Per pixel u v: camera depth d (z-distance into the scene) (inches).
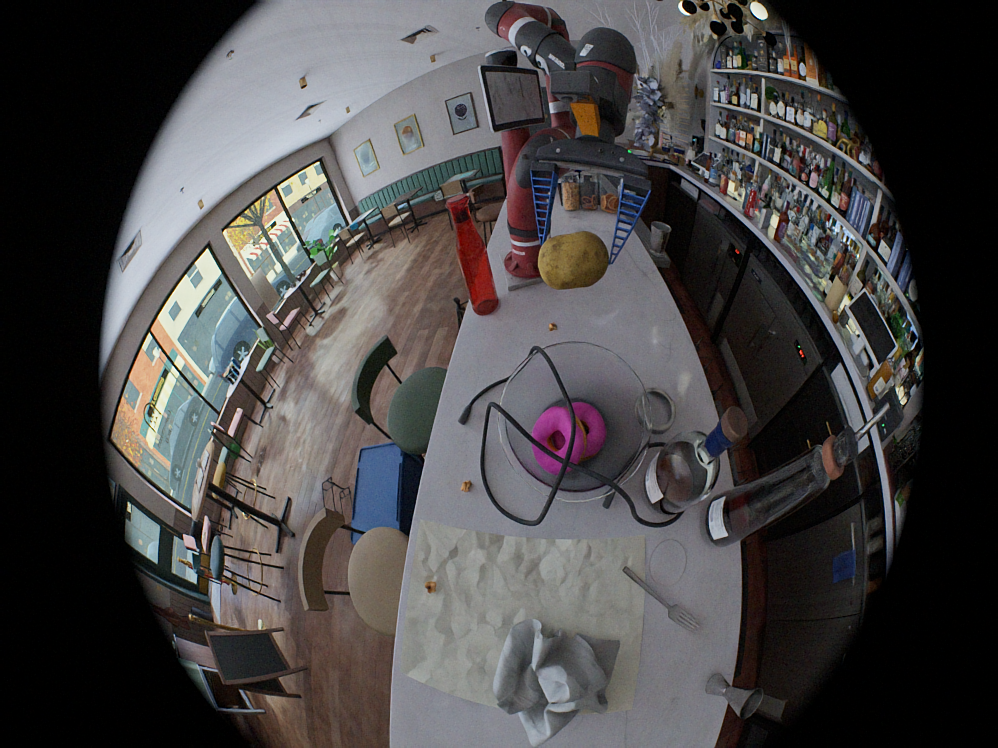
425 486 17.27
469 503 16.08
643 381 18.63
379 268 151.64
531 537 14.11
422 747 4.77
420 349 90.65
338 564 48.78
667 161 72.09
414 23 35.35
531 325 24.57
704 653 6.26
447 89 118.87
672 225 84.50
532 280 27.99
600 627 9.90
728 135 38.22
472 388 21.60
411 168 173.72
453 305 102.11
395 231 198.51
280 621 33.17
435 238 155.58
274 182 92.49
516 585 12.47
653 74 47.51
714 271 57.88
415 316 104.07
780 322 31.45
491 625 11.13
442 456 18.47
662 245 27.25
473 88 119.54
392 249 167.85
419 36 47.85
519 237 26.03
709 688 4.01
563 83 5.14
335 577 46.35
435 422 20.35
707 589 8.91
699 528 11.44
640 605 10.01
